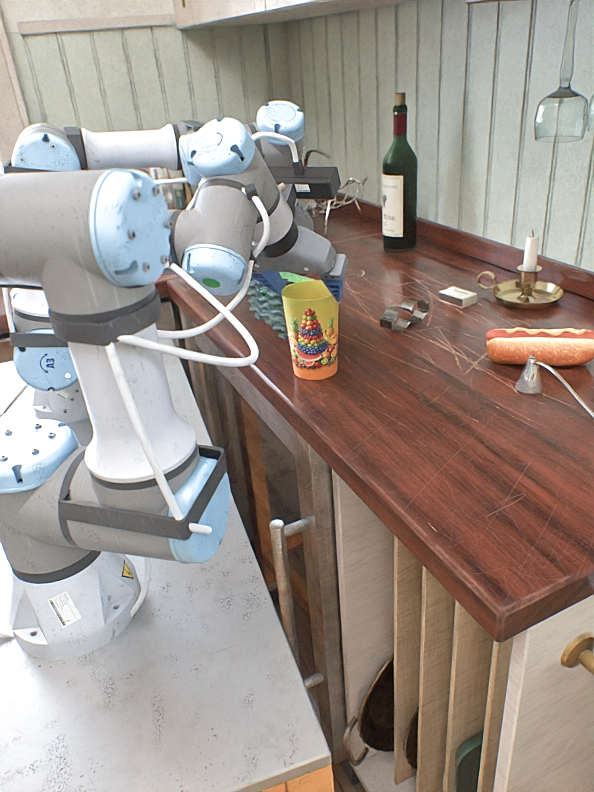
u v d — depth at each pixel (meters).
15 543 0.555
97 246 0.387
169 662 0.587
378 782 1.186
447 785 0.961
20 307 0.812
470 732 0.922
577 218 1.095
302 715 0.531
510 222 1.242
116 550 0.532
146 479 0.482
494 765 0.843
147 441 0.445
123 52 1.695
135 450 0.480
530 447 0.729
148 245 0.415
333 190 0.742
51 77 1.647
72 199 0.388
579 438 0.737
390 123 1.510
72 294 0.411
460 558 0.584
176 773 0.496
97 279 0.408
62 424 0.583
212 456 0.567
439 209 1.431
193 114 1.839
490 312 1.081
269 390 0.923
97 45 1.662
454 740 0.911
